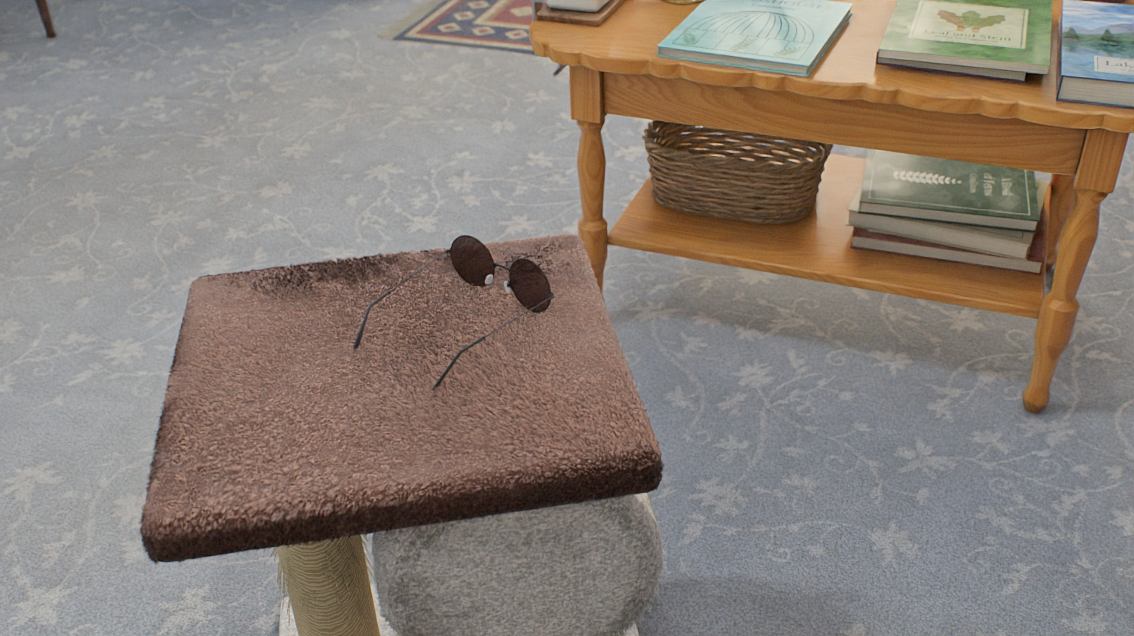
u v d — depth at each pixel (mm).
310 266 1081
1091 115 1332
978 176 1751
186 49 3006
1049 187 1869
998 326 1828
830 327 1839
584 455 844
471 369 937
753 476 1546
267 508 809
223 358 962
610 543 952
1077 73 1342
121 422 1685
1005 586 1369
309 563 1106
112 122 2616
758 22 1572
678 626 1332
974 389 1692
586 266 1073
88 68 2910
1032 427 1615
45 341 1870
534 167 2358
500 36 3007
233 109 2659
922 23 1511
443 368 937
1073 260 1486
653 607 1358
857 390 1698
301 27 3126
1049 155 1434
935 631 1315
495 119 2568
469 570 940
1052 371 1596
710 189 1778
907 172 1769
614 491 851
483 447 855
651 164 1823
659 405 1682
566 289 1037
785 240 1749
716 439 1613
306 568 1109
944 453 1574
